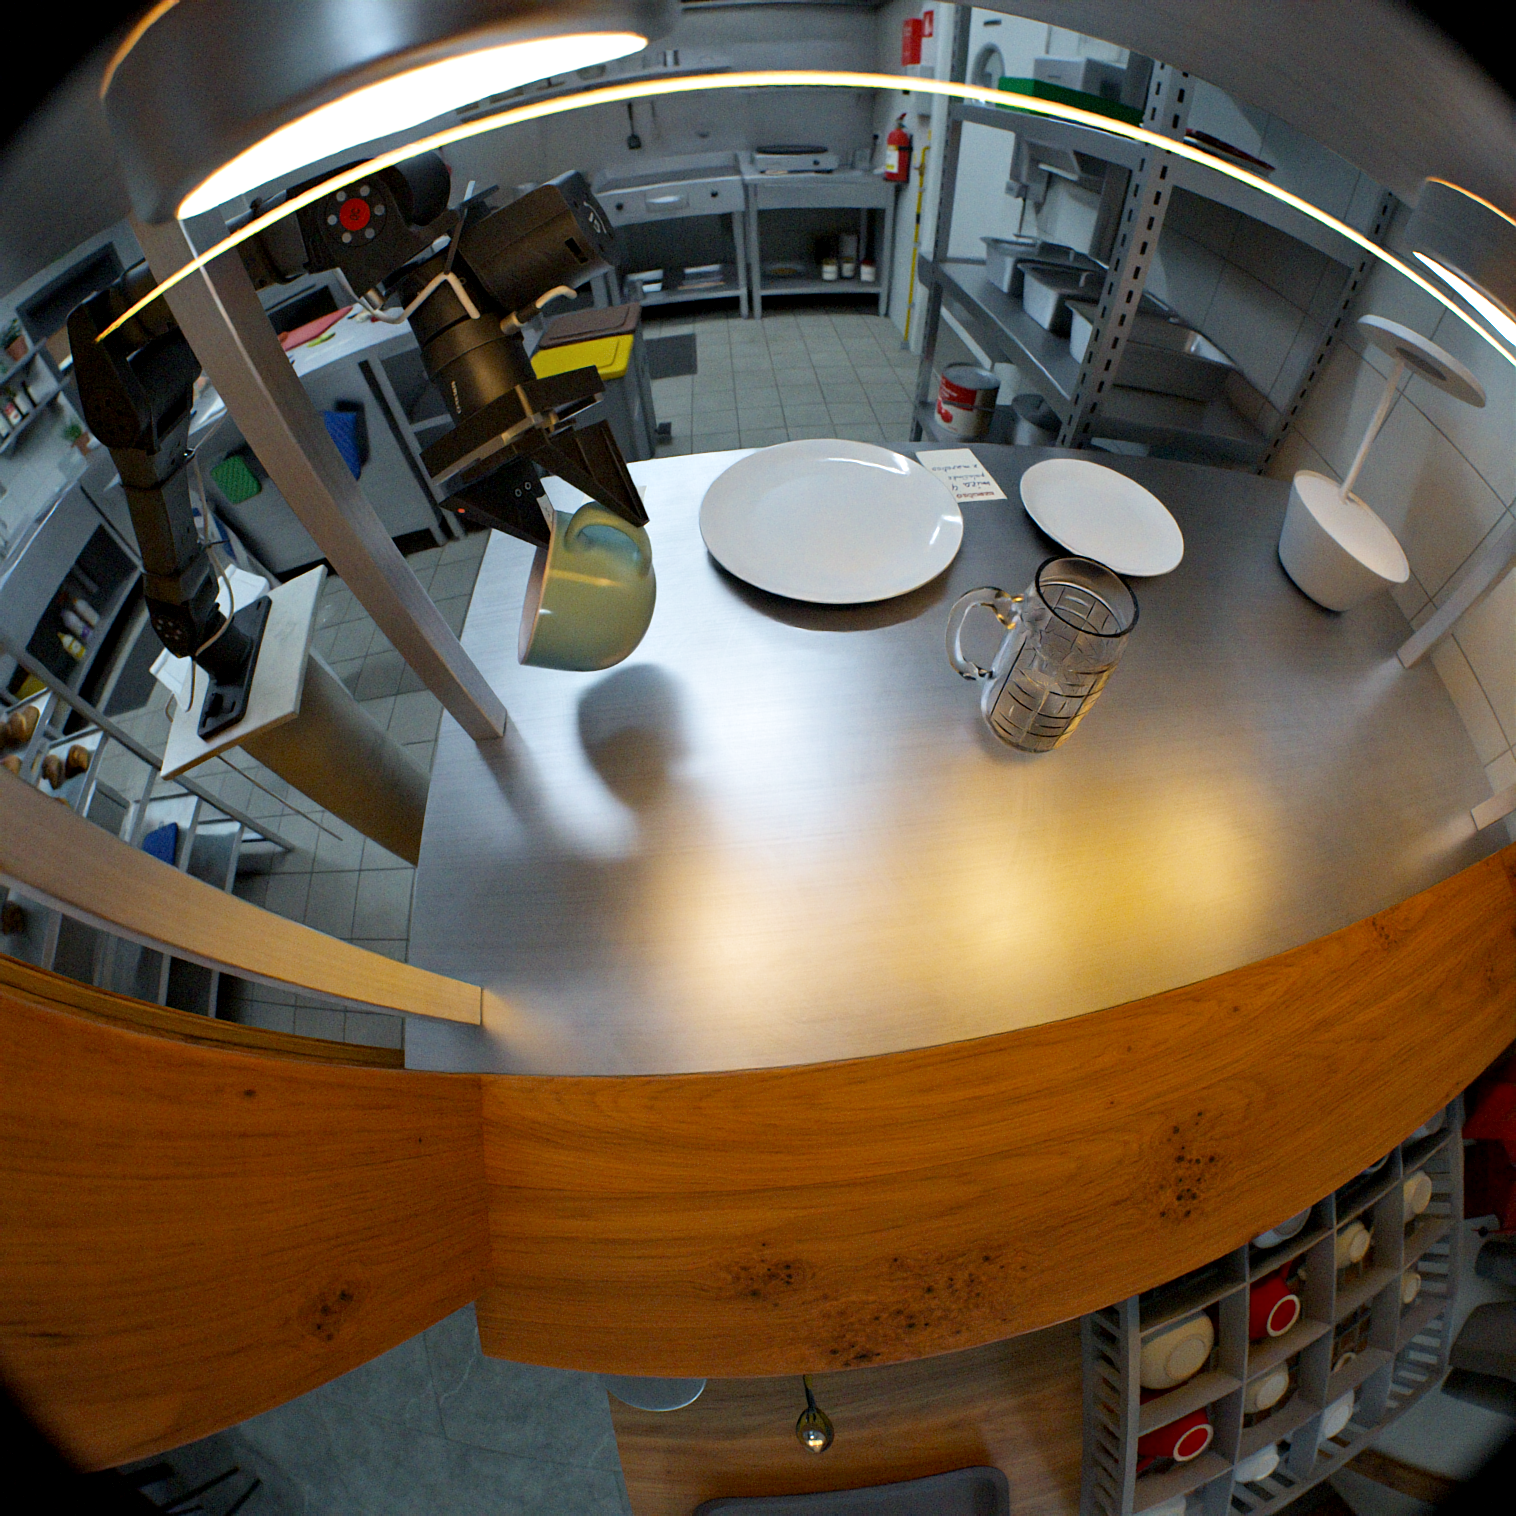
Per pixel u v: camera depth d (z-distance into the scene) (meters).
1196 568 0.569
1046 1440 0.290
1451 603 0.409
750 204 2.226
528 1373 0.830
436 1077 0.278
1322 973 0.332
